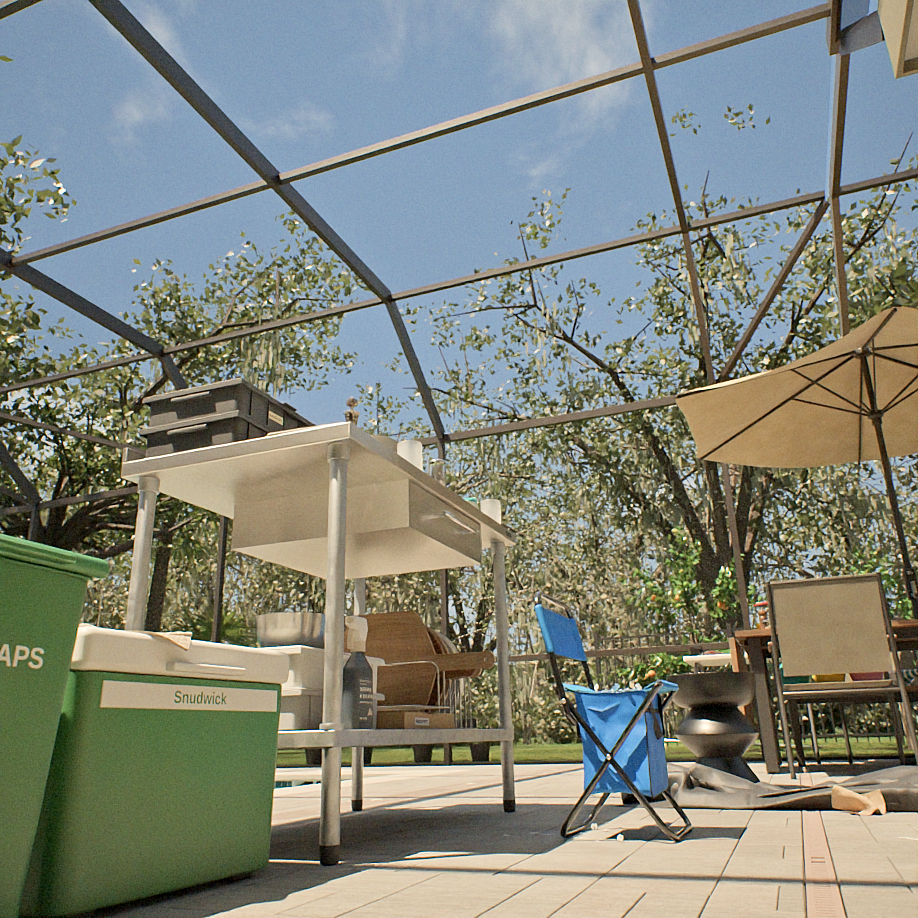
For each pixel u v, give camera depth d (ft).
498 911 3.661
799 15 14.378
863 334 14.493
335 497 5.904
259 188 18.370
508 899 3.927
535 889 4.157
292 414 7.212
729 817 7.291
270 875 4.823
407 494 6.842
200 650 4.536
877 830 6.116
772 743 13.955
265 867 4.799
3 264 20.775
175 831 4.199
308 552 7.570
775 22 14.520
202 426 6.538
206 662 4.563
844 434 18.992
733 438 18.819
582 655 7.188
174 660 4.346
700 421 16.867
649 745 6.016
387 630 8.388
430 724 7.269
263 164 17.686
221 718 4.621
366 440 6.150
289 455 6.248
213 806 4.470
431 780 14.980
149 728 4.137
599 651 21.707
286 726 5.727
